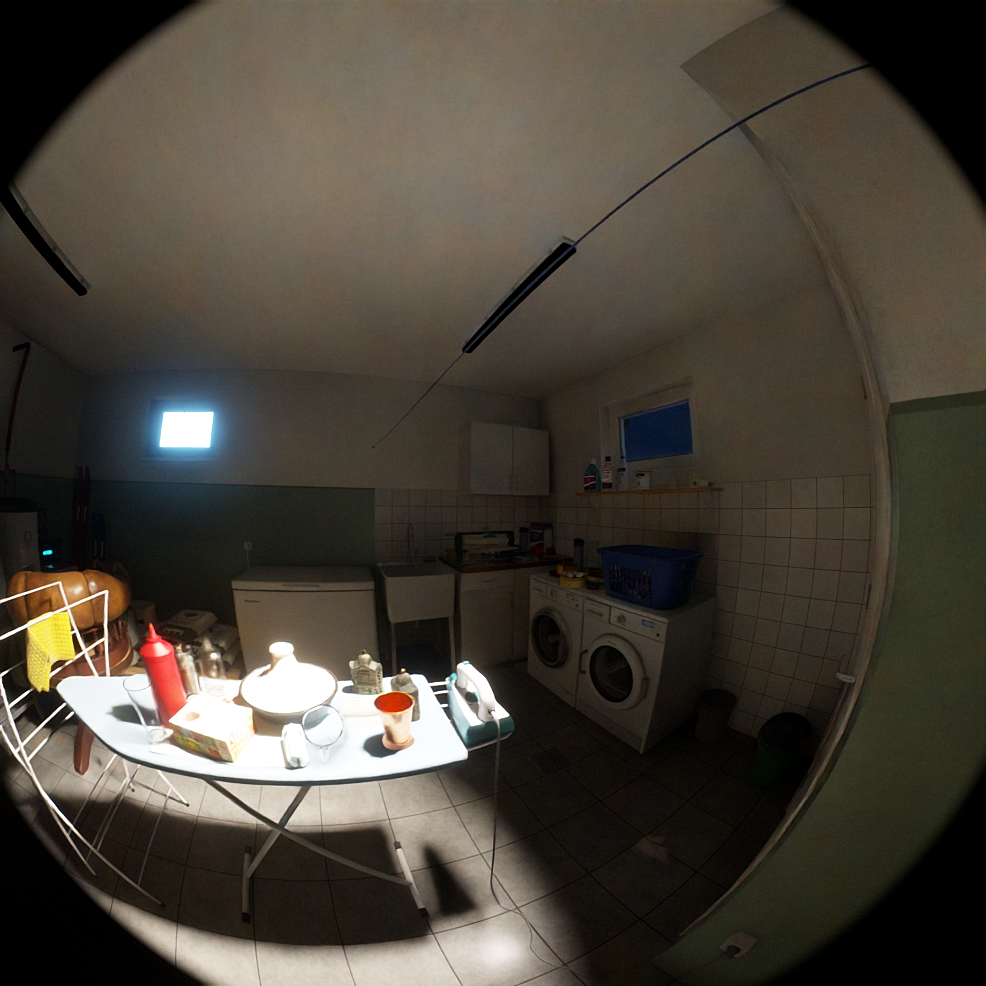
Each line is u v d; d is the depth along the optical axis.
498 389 3.099
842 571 0.888
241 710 0.433
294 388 2.359
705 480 1.587
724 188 0.618
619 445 2.492
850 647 0.760
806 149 0.136
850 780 0.116
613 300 1.522
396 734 0.502
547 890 0.520
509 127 0.567
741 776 0.851
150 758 0.222
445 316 1.772
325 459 2.475
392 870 0.587
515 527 3.221
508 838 0.803
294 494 2.353
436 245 1.153
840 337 0.838
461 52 0.290
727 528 1.535
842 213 0.149
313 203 0.793
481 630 2.396
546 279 1.399
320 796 0.904
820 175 0.145
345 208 0.861
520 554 2.989
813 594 1.015
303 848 0.578
